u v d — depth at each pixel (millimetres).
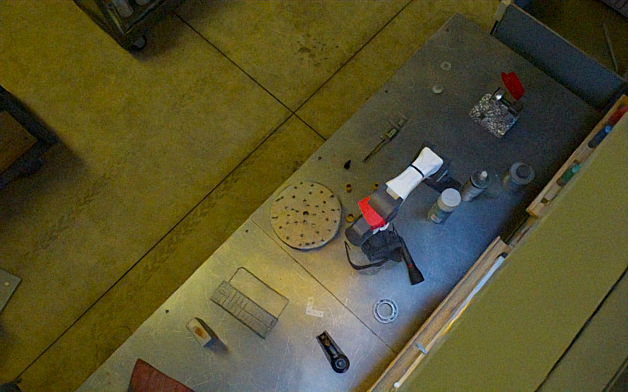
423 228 1773
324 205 1756
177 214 2731
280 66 3014
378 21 3109
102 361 2497
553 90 1940
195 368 1631
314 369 1629
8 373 2482
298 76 2992
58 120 2910
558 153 1858
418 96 1934
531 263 690
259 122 2900
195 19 3121
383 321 1657
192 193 2768
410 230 1771
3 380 2472
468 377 645
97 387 1615
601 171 731
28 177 2802
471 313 670
